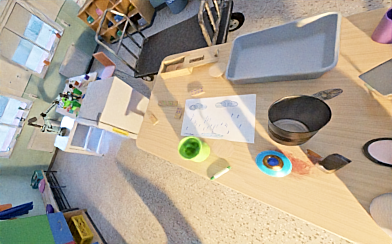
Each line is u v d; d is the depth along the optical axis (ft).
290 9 3.788
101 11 8.418
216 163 1.922
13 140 10.405
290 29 1.693
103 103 3.698
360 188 1.164
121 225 5.367
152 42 6.092
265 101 1.767
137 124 4.516
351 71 1.381
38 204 8.305
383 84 0.495
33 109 10.685
